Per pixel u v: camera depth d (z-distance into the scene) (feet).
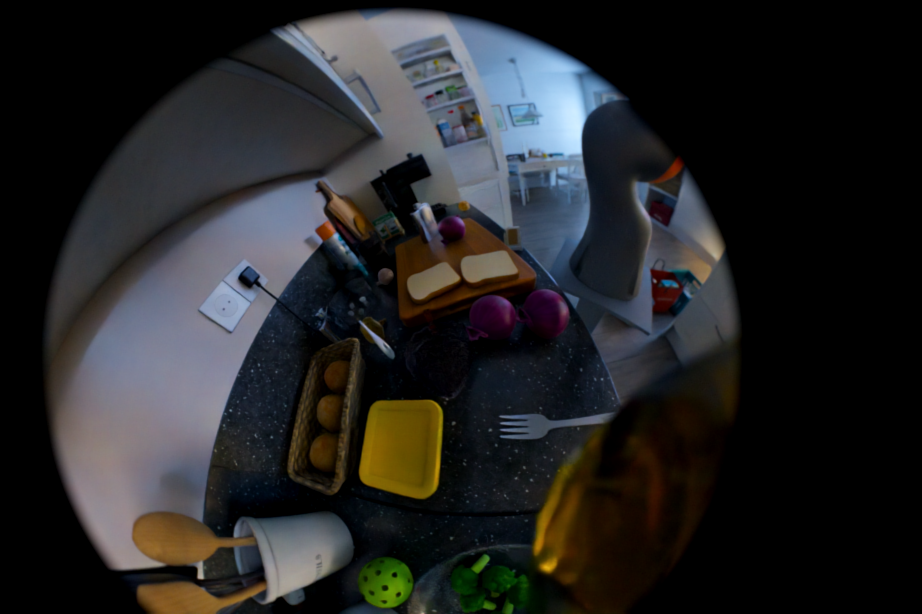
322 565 0.430
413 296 1.119
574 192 4.541
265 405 0.954
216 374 0.729
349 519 0.727
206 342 0.689
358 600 0.410
